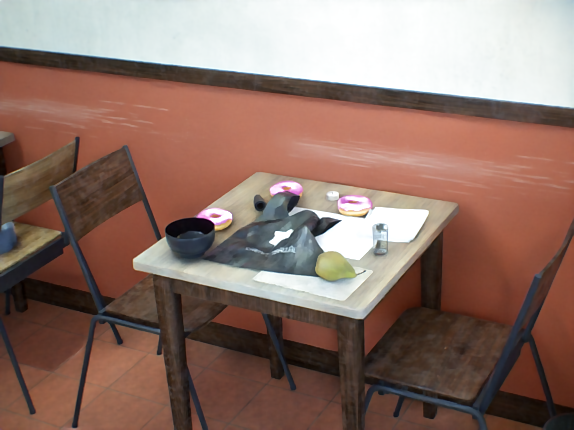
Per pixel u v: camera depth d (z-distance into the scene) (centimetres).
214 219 291.9
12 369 370.5
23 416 343.3
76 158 347.4
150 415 340.3
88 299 401.7
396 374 273.5
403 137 307.0
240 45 321.8
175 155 352.3
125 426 335.3
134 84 348.5
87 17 346.7
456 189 305.4
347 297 253.9
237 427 331.8
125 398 350.1
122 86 351.4
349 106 311.7
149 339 385.0
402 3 290.1
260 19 314.5
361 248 278.5
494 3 277.3
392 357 281.2
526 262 303.9
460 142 298.7
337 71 308.8
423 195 311.7
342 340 259.5
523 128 287.6
